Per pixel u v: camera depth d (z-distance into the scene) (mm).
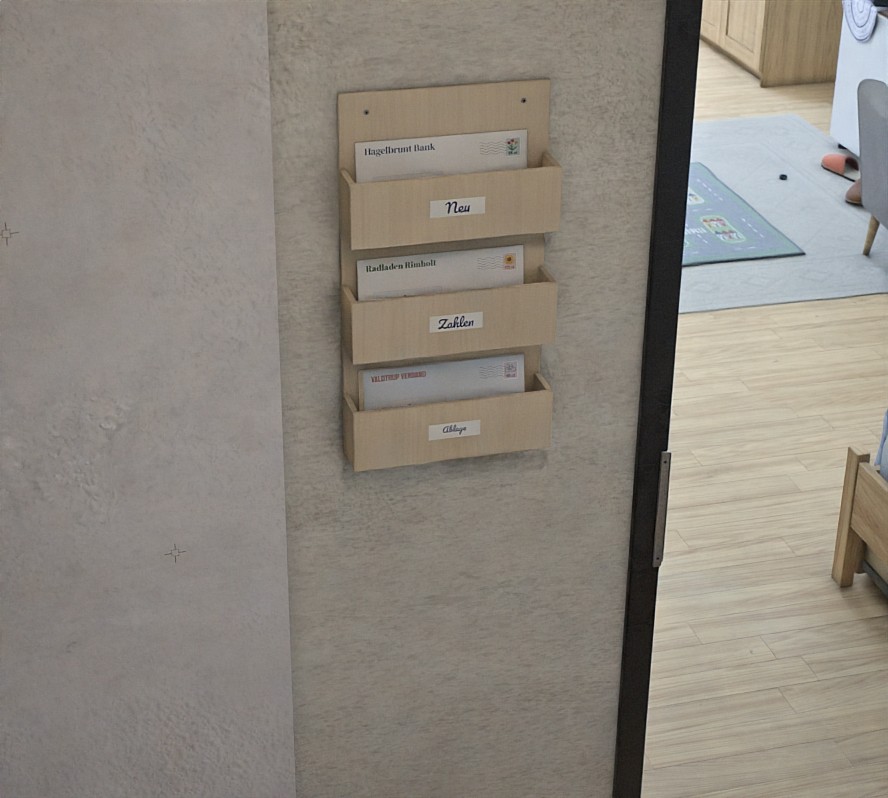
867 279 5833
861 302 5678
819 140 7096
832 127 7004
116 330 2036
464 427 2308
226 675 2294
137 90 1916
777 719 3729
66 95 1898
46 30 1861
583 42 2182
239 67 1935
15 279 1975
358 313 2192
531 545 2506
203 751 2339
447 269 2258
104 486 2122
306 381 2291
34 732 2254
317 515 2388
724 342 5398
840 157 6728
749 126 7247
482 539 2478
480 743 2645
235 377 2104
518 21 2147
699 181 6633
